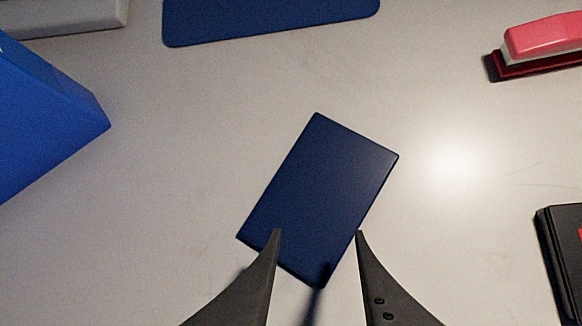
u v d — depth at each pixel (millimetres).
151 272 260
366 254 181
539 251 231
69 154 292
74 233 276
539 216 233
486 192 245
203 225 265
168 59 308
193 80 299
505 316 224
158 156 285
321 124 267
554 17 235
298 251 244
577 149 245
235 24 306
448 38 280
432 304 231
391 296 150
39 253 276
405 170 256
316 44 293
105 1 313
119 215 275
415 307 143
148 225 270
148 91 302
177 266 259
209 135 284
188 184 275
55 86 244
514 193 243
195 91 296
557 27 233
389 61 281
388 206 251
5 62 205
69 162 294
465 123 260
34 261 274
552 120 253
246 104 287
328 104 278
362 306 236
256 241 250
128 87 306
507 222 238
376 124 268
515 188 244
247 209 264
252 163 273
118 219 275
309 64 289
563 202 237
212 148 280
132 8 328
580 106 253
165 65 307
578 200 236
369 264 172
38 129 254
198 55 305
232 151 278
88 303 260
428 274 236
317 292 242
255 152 275
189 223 267
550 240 224
